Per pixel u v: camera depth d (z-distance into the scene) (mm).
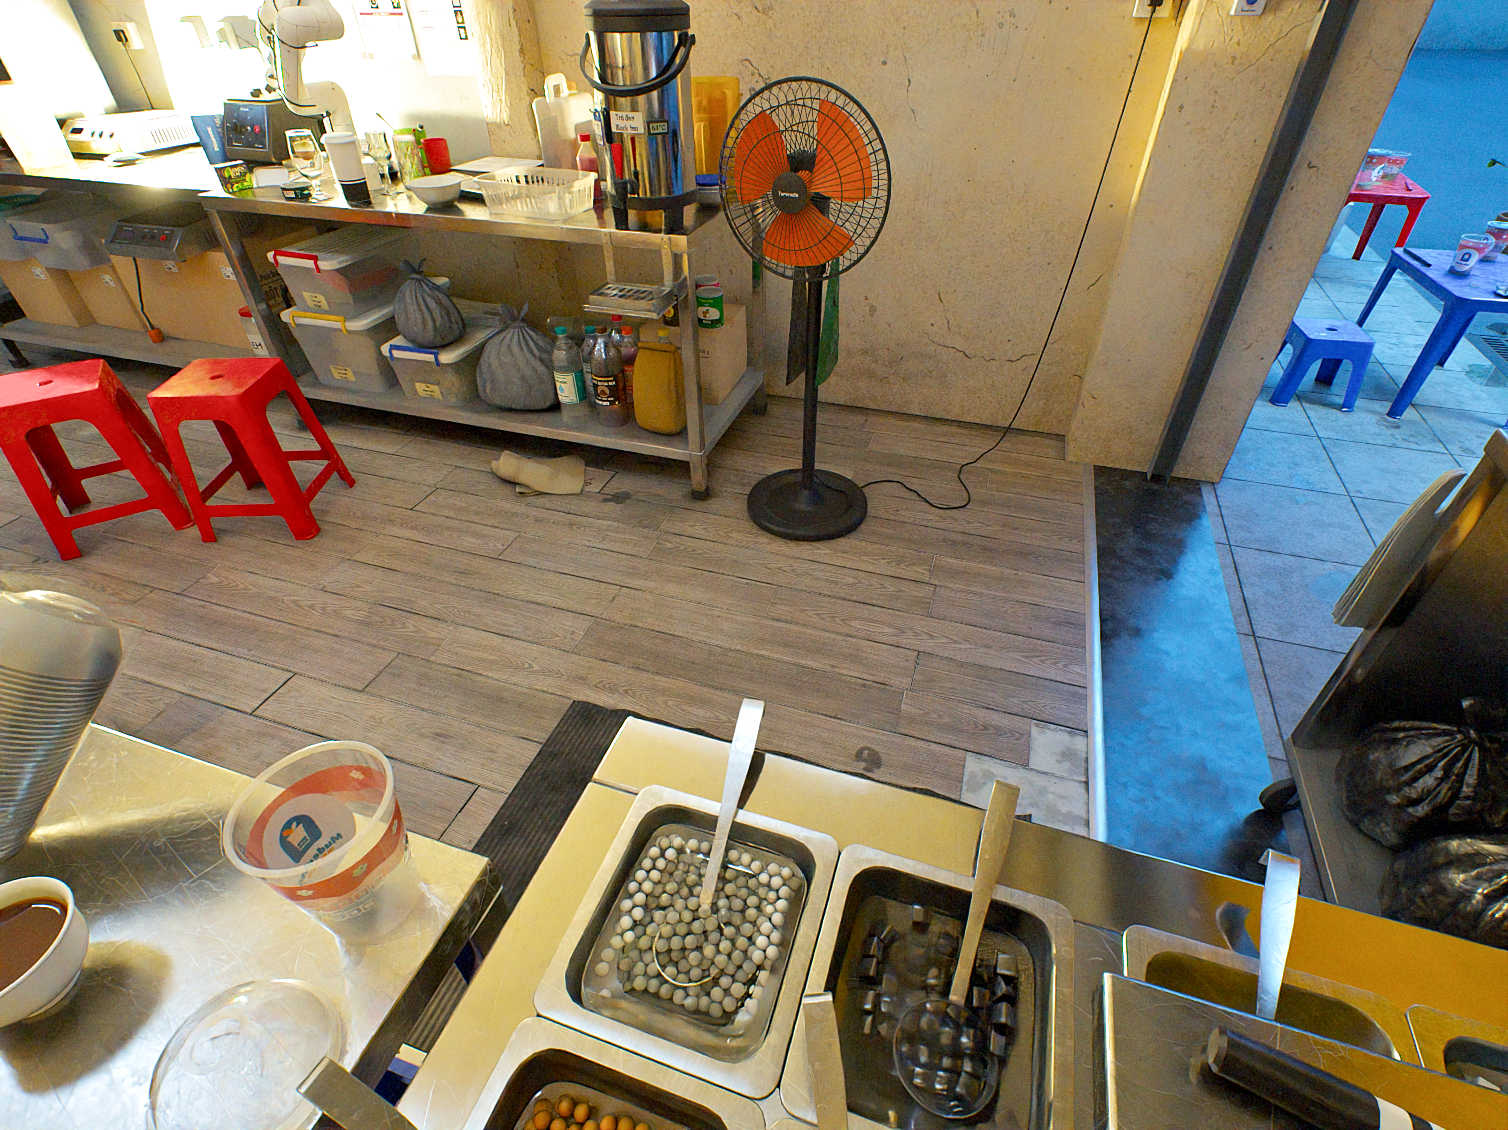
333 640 1884
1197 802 1496
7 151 2875
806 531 2180
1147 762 1572
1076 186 2211
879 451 2603
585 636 1887
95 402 2024
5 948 465
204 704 1720
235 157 2637
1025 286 2421
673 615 1946
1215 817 1469
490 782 1548
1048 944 496
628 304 1895
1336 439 2640
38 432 2208
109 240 2657
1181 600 1974
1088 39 2002
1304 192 1909
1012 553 2140
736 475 2486
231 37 2748
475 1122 417
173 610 1978
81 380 2058
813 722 1664
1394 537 1165
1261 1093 255
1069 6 1974
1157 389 2311
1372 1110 244
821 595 2003
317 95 2130
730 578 2063
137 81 3015
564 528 2256
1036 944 511
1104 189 2194
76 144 2768
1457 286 2563
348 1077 400
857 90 2242
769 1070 435
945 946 510
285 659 1833
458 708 1705
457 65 2568
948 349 2624
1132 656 1815
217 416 2002
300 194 2211
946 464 2530
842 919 506
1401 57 1708
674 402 2256
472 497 2395
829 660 1814
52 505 2078
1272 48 1767
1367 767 1230
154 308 2961
